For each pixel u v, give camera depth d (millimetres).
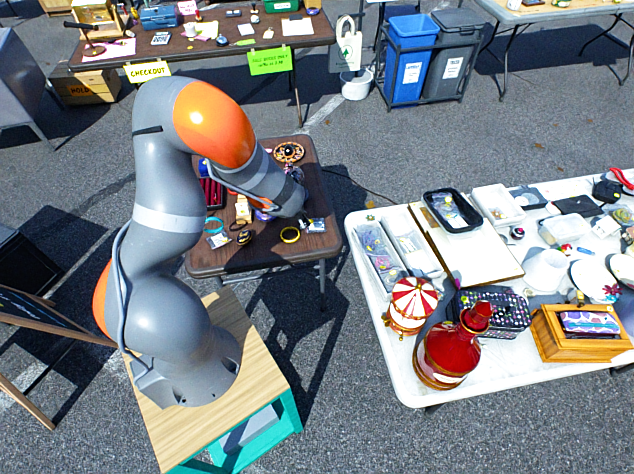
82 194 2604
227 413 956
